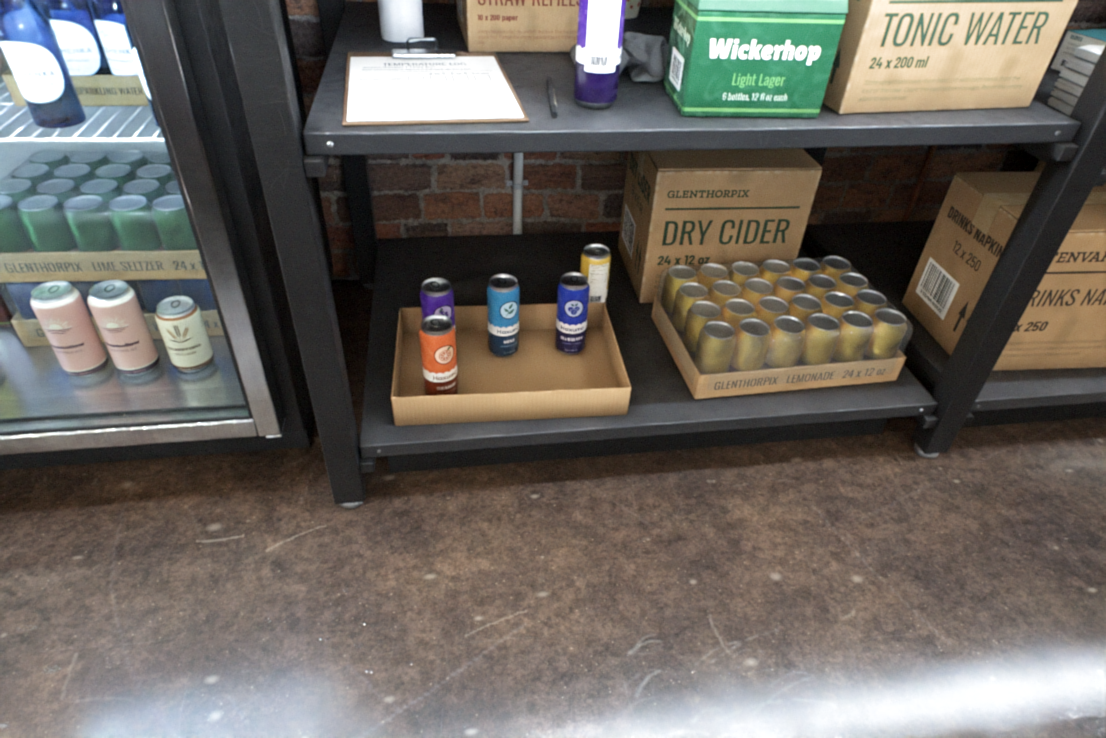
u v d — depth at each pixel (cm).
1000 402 132.2
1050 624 109.4
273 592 107.4
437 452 126.1
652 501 125.1
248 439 128.5
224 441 127.9
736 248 146.5
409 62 106.1
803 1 86.3
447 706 95.0
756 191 139.0
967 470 134.9
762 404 127.3
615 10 86.7
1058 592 114.1
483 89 97.5
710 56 88.8
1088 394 134.6
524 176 169.2
